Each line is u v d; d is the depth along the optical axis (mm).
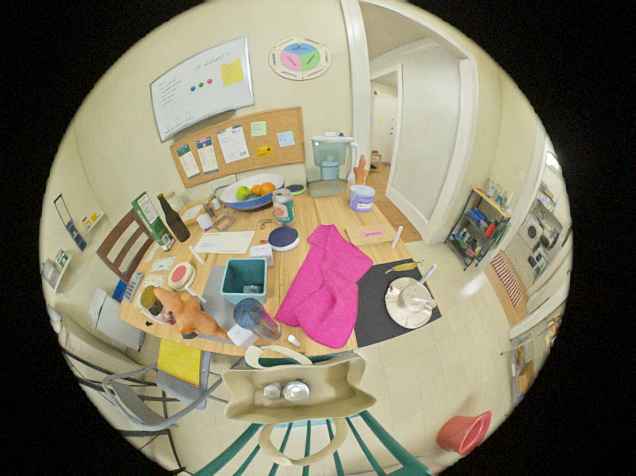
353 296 312
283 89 447
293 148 678
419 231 1503
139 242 961
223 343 252
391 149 3369
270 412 262
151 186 645
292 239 430
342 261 379
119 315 237
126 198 614
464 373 396
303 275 360
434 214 1182
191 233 547
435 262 1184
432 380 488
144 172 554
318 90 462
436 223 1173
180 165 614
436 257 1224
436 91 515
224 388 598
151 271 400
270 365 431
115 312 494
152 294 210
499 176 527
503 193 538
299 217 546
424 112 830
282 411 262
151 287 223
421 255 1270
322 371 406
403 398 470
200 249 464
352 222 506
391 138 3120
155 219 398
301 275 359
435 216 1172
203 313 207
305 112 549
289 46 251
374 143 3278
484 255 893
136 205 297
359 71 357
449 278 1026
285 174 793
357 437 138
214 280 367
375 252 404
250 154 671
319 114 560
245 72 337
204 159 632
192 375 346
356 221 509
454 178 810
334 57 311
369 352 763
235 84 377
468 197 871
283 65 341
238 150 642
